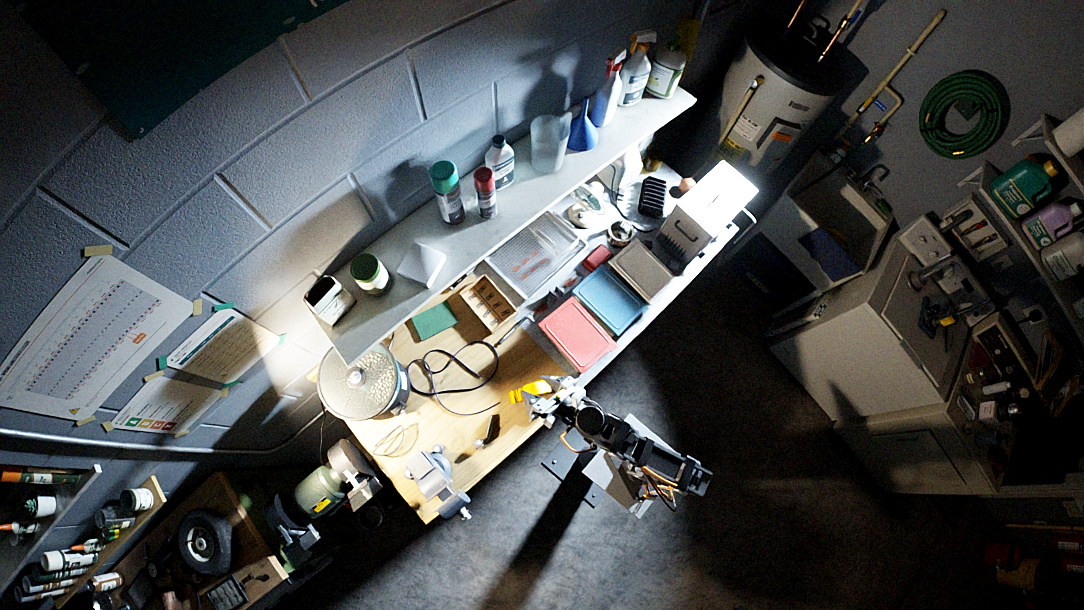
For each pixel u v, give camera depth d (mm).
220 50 408
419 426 1315
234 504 1157
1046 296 1074
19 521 558
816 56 1363
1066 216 768
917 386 1428
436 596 1859
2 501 572
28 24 194
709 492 2057
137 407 730
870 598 1759
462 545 1961
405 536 1967
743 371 2295
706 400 2236
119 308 547
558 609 1846
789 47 1366
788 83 1347
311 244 862
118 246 481
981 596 1626
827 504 2002
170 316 664
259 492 1353
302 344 1133
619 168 1492
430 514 1220
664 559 1934
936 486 1530
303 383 1307
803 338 1975
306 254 873
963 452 1280
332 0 470
